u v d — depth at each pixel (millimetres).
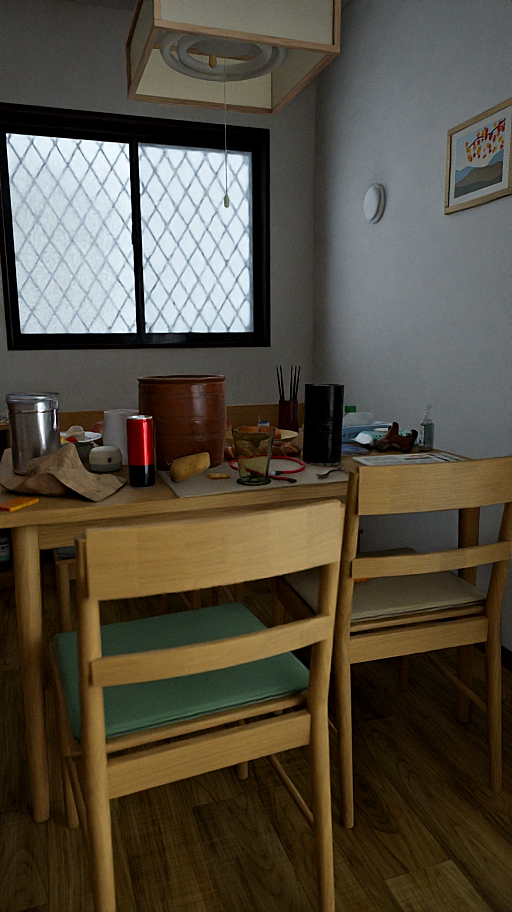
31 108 2594
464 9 1940
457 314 2072
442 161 2093
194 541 828
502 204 1841
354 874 1204
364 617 1344
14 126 2688
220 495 1297
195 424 1490
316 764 1047
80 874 1211
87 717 874
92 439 1741
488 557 1303
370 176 2540
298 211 3033
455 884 1180
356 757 1542
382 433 1822
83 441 1714
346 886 1178
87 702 866
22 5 2529
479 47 1889
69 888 1180
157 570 820
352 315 2764
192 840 1290
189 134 2884
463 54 1959
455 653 2046
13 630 2242
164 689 1048
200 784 1453
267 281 3036
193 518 1349
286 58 1661
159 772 953
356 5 2554
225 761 995
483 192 1894
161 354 2944
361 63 2547
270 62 1590
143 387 1511
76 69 2629
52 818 1354
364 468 1171
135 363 2914
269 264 3025
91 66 2644
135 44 1556
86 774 903
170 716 986
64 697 1075
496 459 1238
